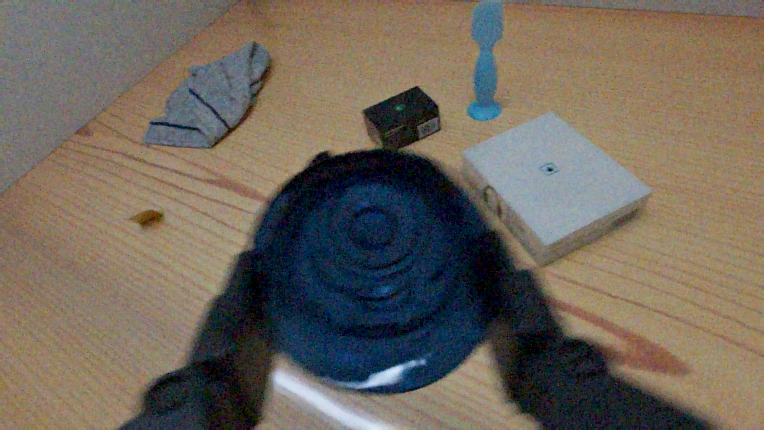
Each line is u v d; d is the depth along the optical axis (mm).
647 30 671
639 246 437
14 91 689
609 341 384
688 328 378
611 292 412
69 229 619
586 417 71
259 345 109
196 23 961
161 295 510
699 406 338
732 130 512
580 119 571
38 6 687
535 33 722
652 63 618
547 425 71
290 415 393
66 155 748
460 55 720
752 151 487
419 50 754
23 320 524
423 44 764
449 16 812
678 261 419
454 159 566
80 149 752
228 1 1023
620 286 414
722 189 462
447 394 380
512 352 93
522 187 458
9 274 582
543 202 440
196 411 79
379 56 765
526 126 517
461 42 746
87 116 803
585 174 453
